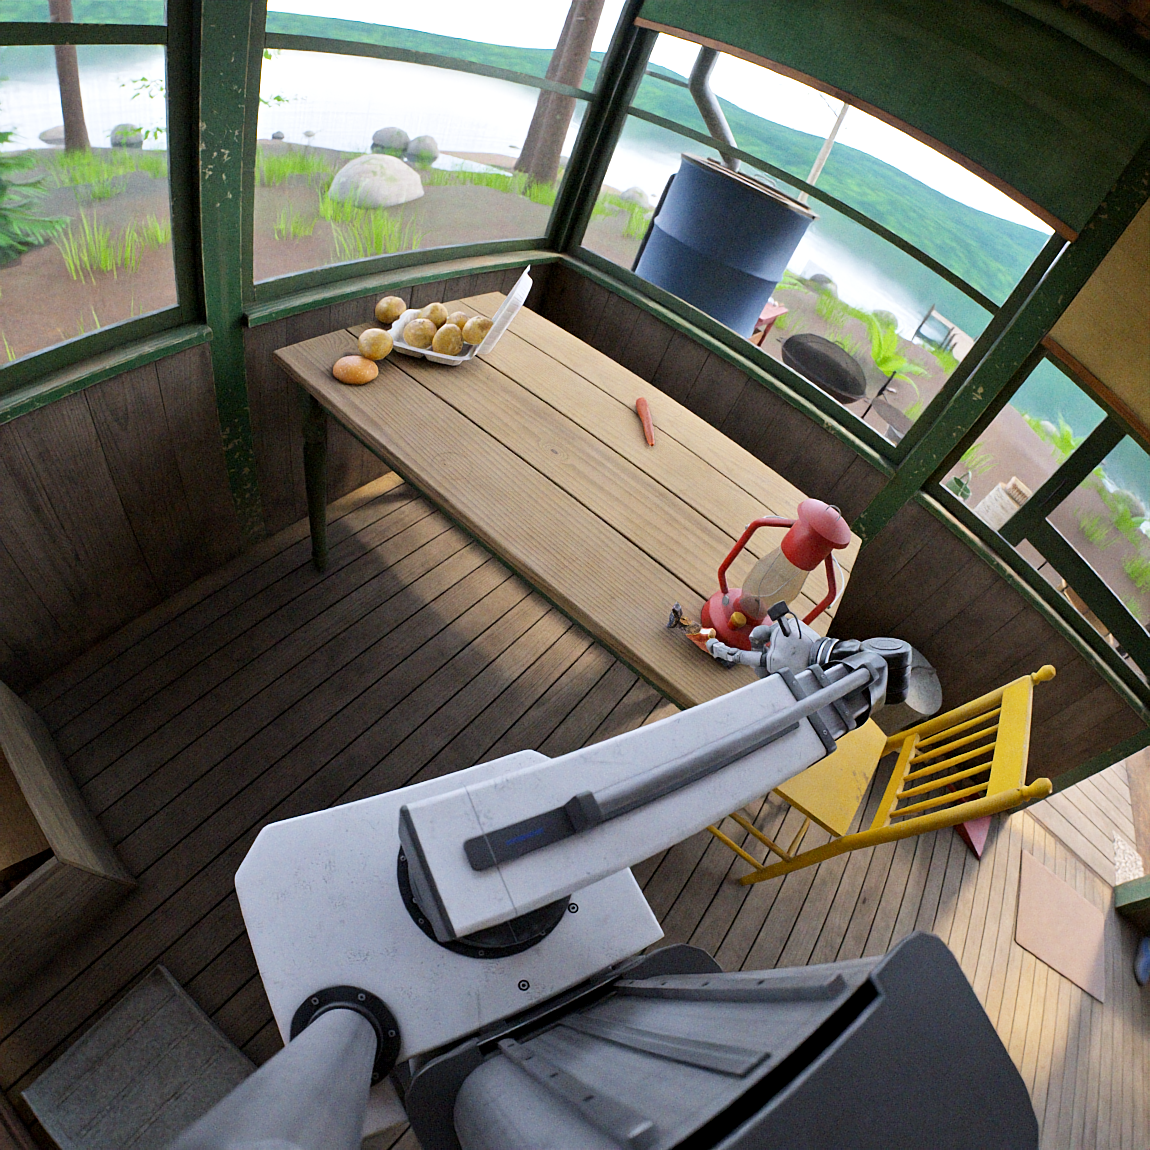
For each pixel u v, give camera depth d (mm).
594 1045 266
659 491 1089
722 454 1269
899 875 1485
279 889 369
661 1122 144
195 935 850
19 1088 503
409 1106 270
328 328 1242
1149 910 1496
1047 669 898
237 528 1415
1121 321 904
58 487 832
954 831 1664
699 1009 254
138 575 1168
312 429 1161
